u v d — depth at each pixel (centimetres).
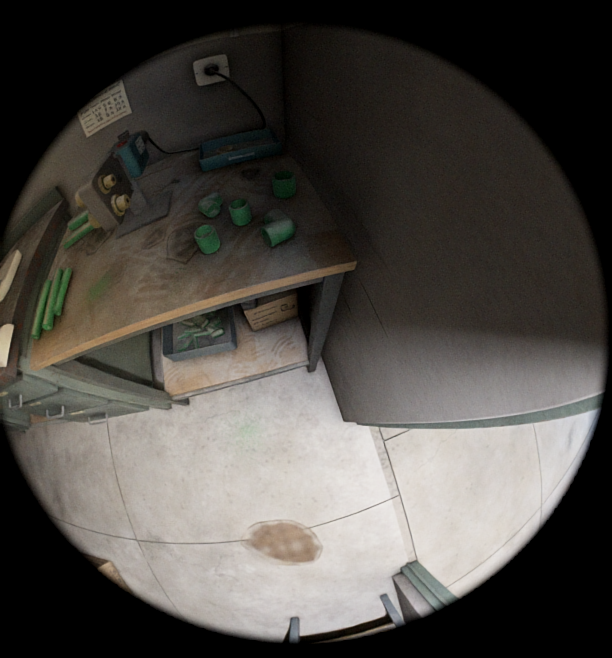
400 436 94.3
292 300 82.5
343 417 95.1
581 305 6.8
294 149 53.7
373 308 40.7
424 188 18.7
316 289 44.0
